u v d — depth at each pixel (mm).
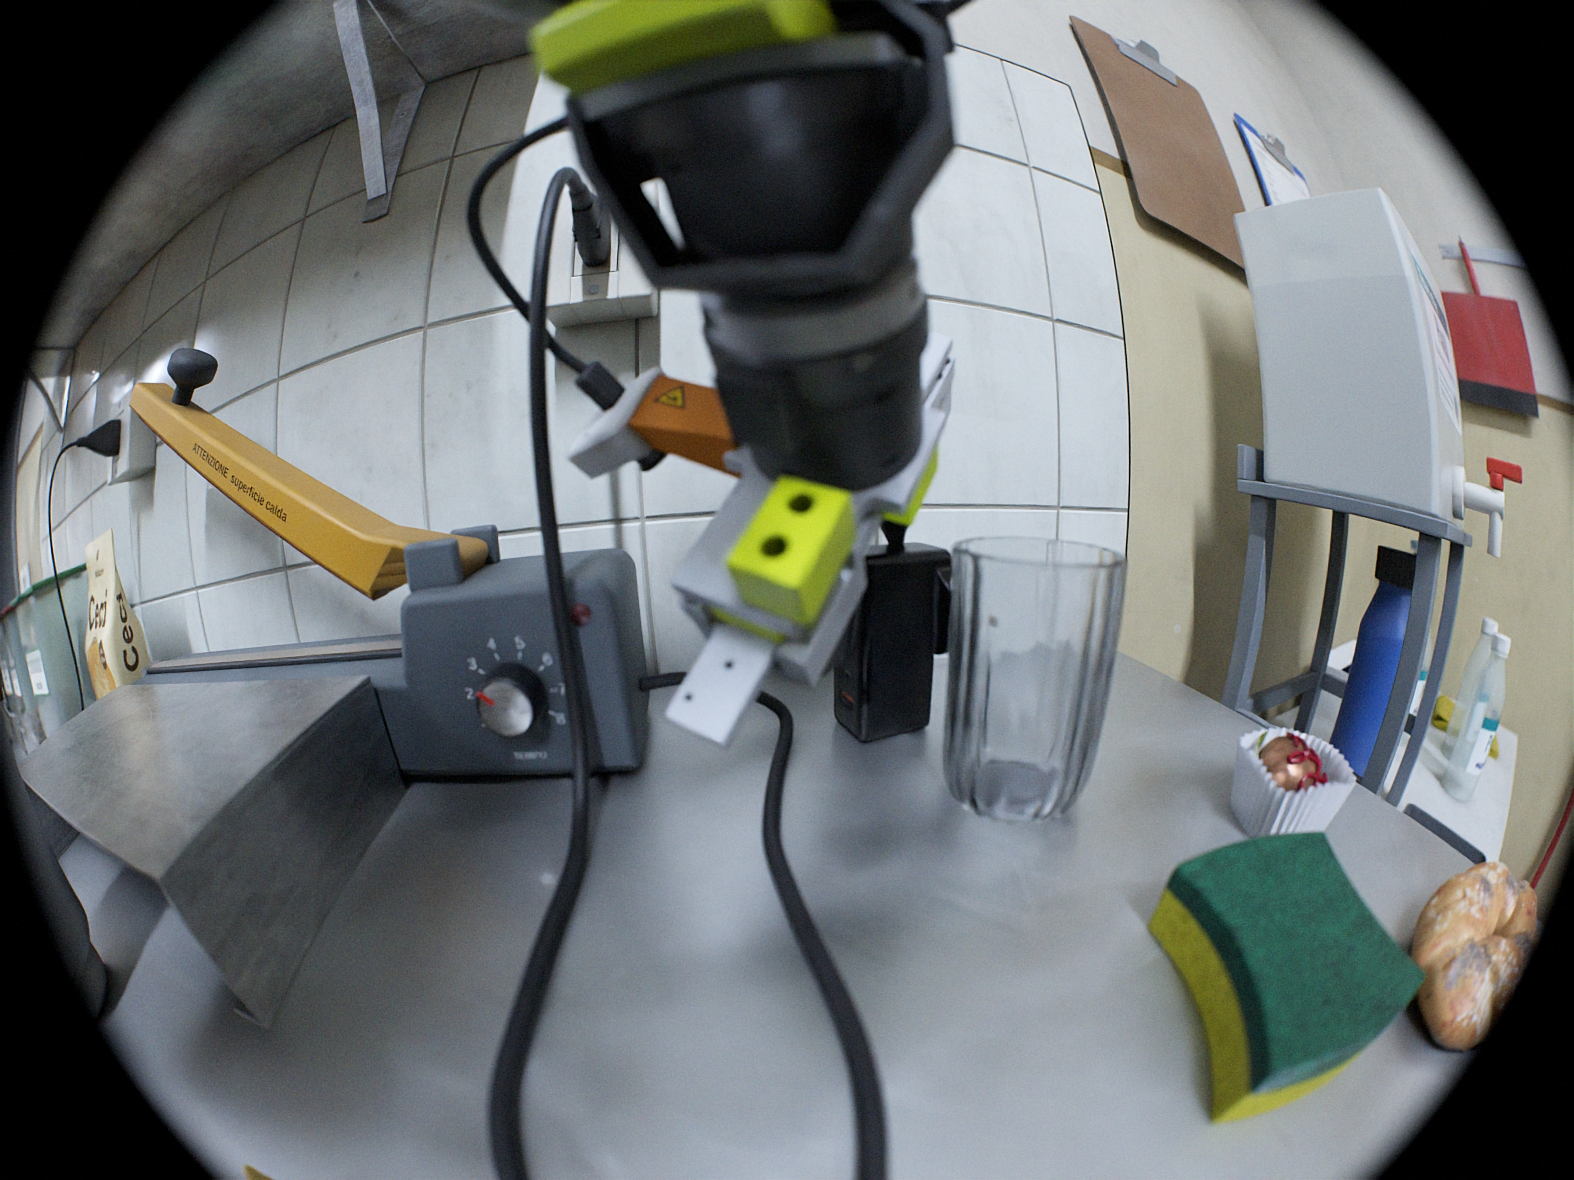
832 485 154
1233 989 73
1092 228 318
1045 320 337
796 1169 66
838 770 233
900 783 220
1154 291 342
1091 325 342
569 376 292
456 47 148
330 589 287
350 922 115
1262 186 321
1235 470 407
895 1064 94
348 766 155
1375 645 260
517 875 159
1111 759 220
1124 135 278
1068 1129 65
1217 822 159
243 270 184
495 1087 72
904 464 157
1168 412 375
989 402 345
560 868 166
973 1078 87
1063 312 335
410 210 225
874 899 155
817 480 153
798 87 57
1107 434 369
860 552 167
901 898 154
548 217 136
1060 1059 86
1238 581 444
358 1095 55
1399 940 59
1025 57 254
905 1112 80
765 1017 111
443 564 193
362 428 266
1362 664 277
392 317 249
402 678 192
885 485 157
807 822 197
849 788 219
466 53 161
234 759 101
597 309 257
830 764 238
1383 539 540
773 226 85
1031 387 347
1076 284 330
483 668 195
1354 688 287
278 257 196
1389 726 193
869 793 214
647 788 220
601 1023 105
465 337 268
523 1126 67
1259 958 72
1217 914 92
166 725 106
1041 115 279
